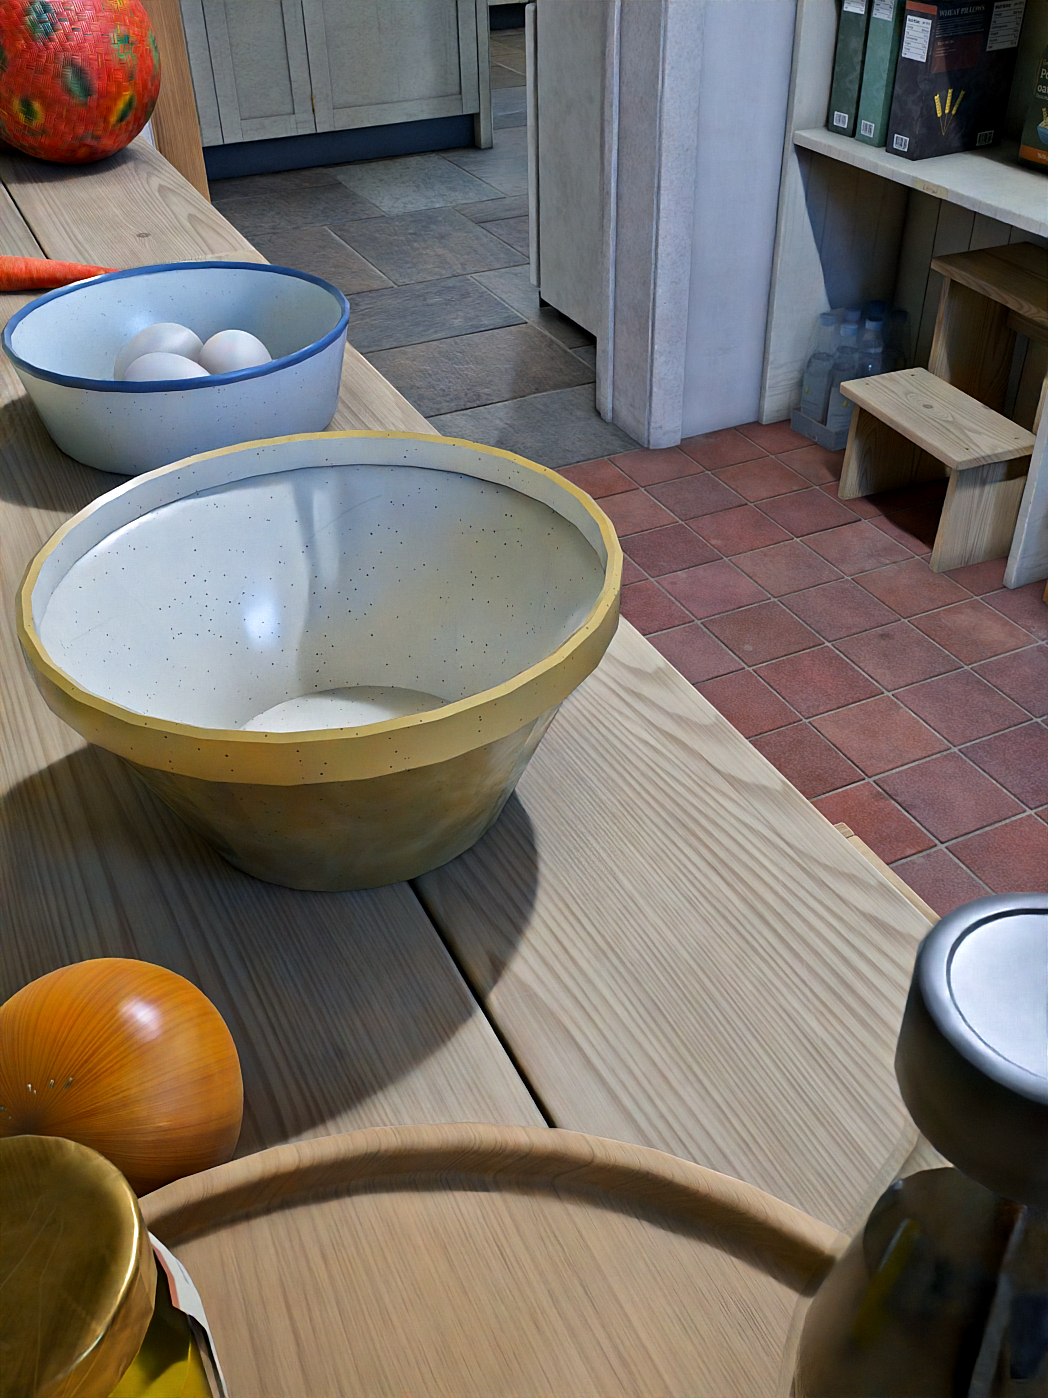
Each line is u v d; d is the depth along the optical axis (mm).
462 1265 305
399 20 4427
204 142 4350
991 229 2527
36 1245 217
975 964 155
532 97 3144
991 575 2335
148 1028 324
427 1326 294
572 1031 404
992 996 151
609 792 495
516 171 4530
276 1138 375
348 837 414
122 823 485
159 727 367
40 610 435
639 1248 308
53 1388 199
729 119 2462
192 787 395
